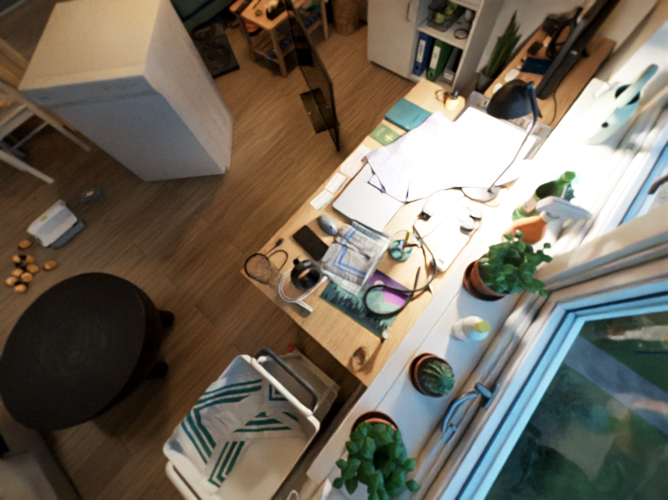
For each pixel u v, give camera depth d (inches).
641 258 18.67
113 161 88.58
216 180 82.90
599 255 21.58
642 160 30.42
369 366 35.63
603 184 31.94
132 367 48.92
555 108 57.94
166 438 60.74
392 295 38.35
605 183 31.96
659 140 30.73
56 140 93.69
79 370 49.47
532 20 70.98
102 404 47.24
